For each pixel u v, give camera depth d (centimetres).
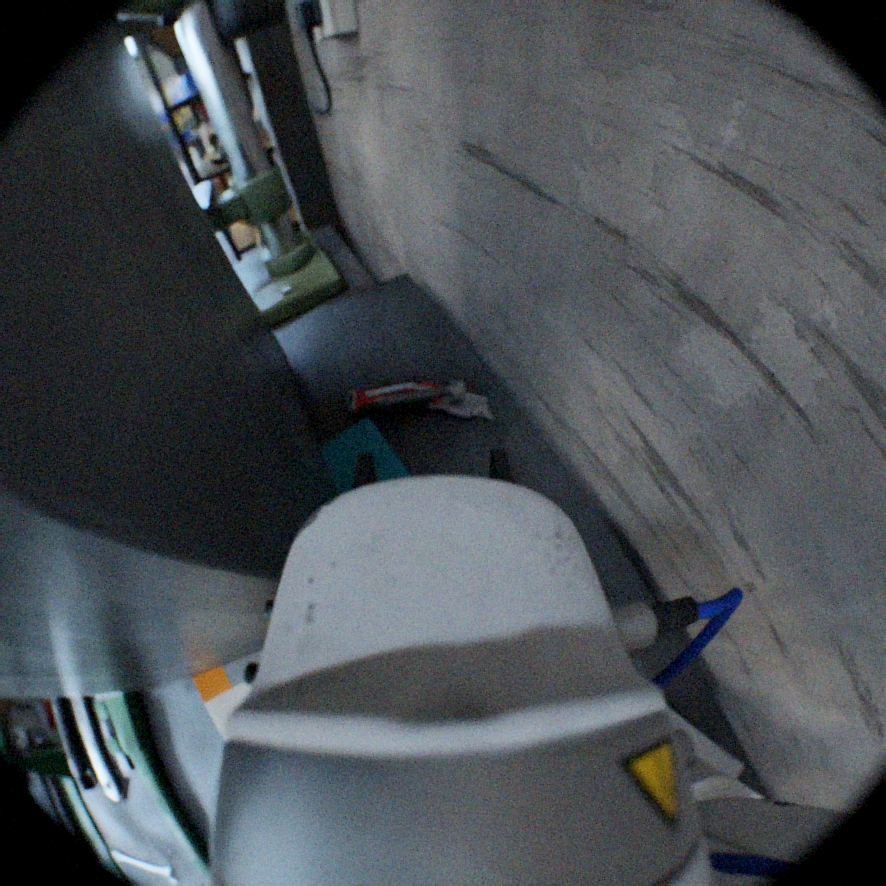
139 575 6.5
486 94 16.5
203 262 18.5
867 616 7.9
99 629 7.2
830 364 8.4
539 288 25.7
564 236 19.9
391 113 27.9
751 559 16.4
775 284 9.4
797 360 9.9
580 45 9.1
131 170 8.9
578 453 33.3
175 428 9.1
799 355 9.7
